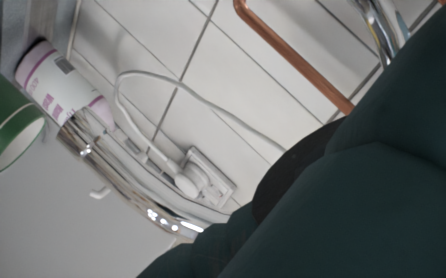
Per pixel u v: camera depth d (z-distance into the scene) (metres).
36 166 1.270
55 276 1.228
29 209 1.249
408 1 0.730
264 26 0.834
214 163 1.188
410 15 0.740
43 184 1.264
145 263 1.259
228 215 0.523
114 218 1.270
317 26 0.837
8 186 1.253
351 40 0.816
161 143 1.259
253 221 0.077
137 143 1.317
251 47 0.937
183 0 0.965
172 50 1.056
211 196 1.240
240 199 1.209
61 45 1.211
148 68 1.130
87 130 0.517
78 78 1.105
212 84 1.047
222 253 0.076
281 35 0.886
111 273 1.245
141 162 0.524
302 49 0.878
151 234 1.274
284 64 0.917
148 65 1.124
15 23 1.008
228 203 1.244
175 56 1.061
